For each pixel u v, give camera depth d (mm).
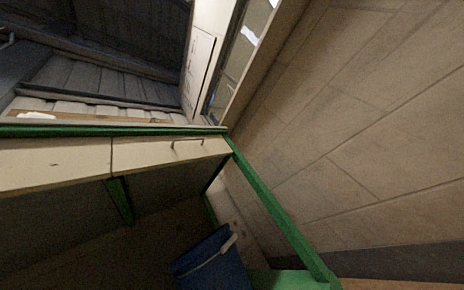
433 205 322
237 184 960
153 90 1902
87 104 1152
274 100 646
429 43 305
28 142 226
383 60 362
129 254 555
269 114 677
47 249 363
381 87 369
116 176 270
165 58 3728
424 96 317
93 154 262
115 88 1497
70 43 1487
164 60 3505
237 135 903
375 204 402
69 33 1937
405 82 337
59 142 249
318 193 528
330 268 517
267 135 701
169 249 628
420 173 332
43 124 243
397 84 347
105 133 304
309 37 499
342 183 462
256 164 787
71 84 1217
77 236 397
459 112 285
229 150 513
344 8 414
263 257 807
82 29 2391
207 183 730
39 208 239
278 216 384
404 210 359
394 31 342
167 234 668
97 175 238
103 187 287
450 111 293
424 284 338
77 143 263
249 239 850
